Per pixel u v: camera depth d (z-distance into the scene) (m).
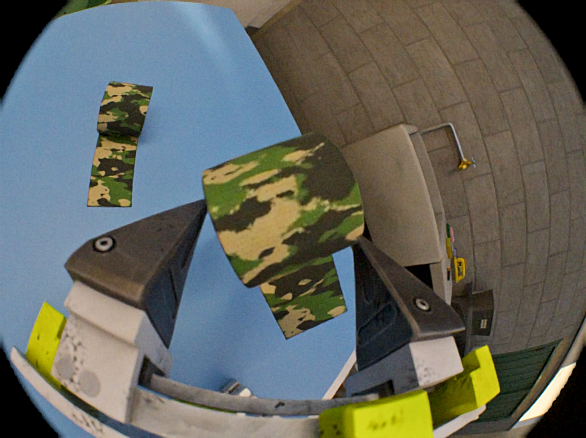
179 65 0.227
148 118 0.195
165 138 0.210
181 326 0.189
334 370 0.338
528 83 0.411
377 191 0.787
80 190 0.136
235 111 0.289
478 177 0.861
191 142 0.234
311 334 0.316
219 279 0.233
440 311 0.058
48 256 0.102
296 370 0.280
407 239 0.781
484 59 0.543
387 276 0.072
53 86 0.091
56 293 0.101
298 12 0.997
